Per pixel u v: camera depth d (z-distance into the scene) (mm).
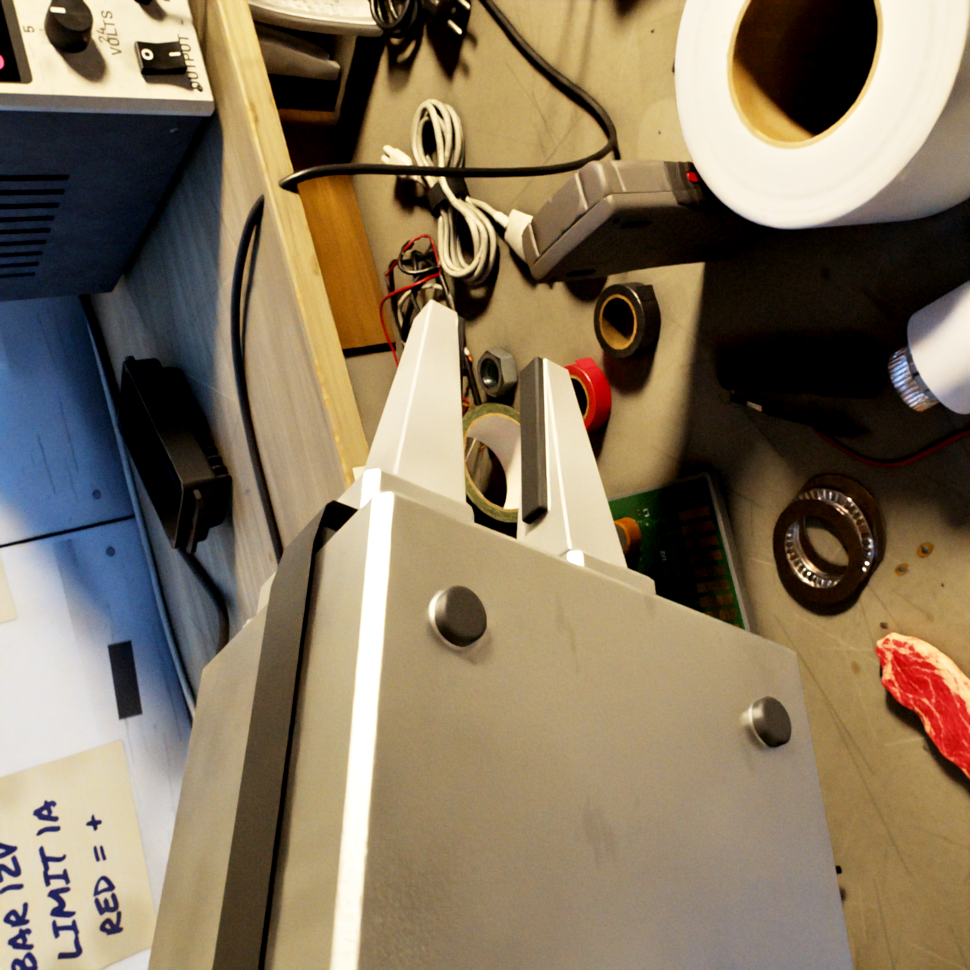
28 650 702
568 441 162
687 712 112
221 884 104
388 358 953
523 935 86
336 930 78
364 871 80
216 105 508
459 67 794
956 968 568
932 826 564
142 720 736
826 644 602
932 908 574
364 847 81
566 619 107
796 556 603
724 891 103
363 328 933
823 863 114
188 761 131
